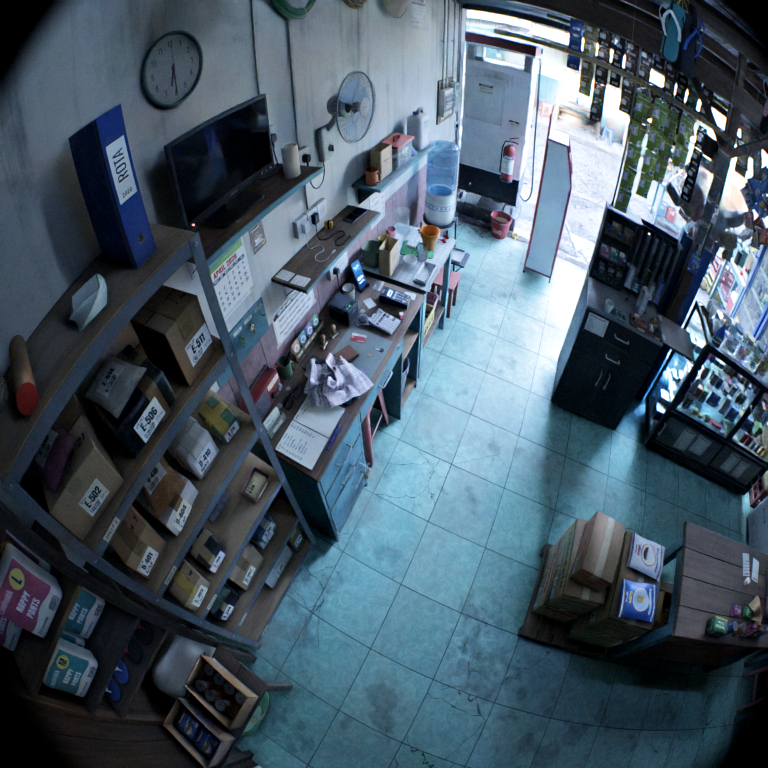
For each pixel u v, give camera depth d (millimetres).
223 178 1022
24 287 531
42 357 529
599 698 1415
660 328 1870
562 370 2487
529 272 3741
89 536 631
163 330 794
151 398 782
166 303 854
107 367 771
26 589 401
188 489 1042
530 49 2661
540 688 1540
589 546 1390
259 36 980
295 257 1758
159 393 806
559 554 1713
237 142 1011
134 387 753
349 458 1899
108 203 575
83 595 703
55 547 616
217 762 909
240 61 972
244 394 1133
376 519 2237
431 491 2347
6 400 449
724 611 948
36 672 355
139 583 876
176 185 856
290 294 1859
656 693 1306
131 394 765
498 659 1687
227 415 1219
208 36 785
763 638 724
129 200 595
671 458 2367
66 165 544
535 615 1747
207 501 1082
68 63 379
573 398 2545
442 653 1736
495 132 3529
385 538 2164
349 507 2145
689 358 1800
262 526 1583
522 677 1601
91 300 568
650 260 1957
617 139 8448
